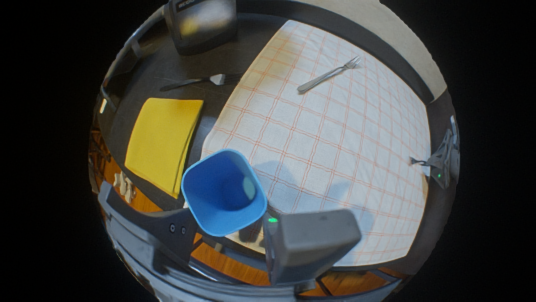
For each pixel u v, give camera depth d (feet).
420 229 0.727
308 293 3.040
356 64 0.897
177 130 0.713
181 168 0.687
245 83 0.826
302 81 0.853
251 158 0.719
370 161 0.789
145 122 0.699
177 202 0.680
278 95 0.822
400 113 0.891
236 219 0.496
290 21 1.003
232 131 0.766
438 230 0.309
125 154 0.690
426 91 0.827
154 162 0.672
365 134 0.819
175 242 0.270
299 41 0.935
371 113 0.853
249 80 0.831
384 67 0.990
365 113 0.848
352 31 0.882
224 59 0.861
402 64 0.841
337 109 0.833
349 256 0.675
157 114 0.721
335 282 3.146
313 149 0.777
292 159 0.761
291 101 0.820
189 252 0.327
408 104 0.932
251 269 3.172
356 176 0.766
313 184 0.744
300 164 0.759
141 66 0.846
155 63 0.849
